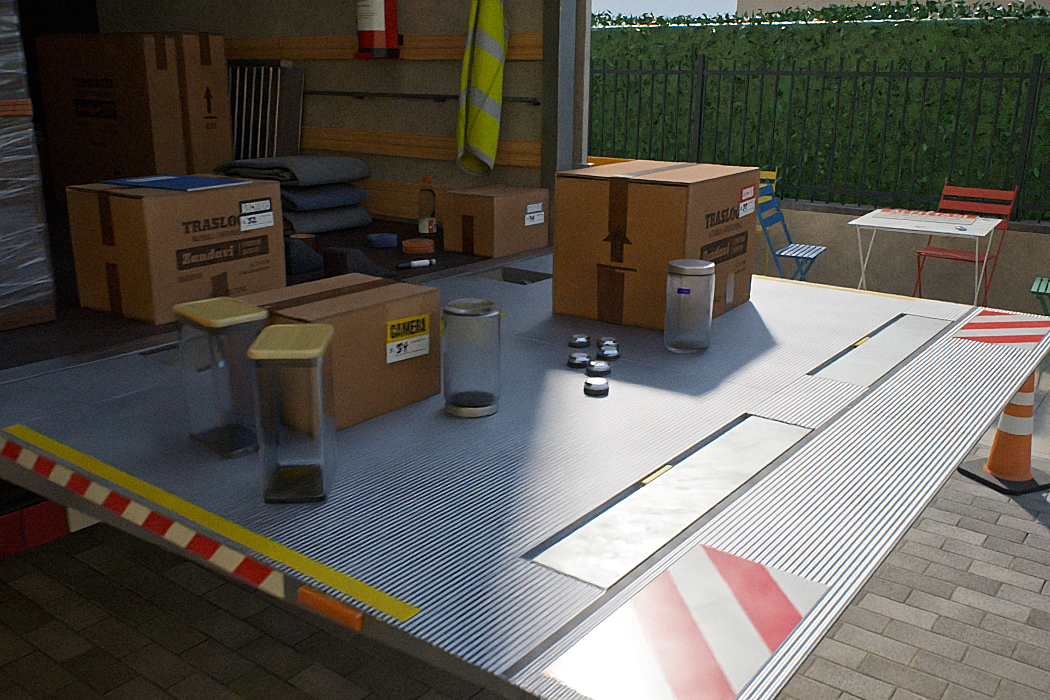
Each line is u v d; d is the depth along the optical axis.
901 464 1.443
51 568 2.784
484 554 1.156
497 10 3.077
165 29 4.388
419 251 3.066
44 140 4.933
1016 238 5.715
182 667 2.330
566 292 2.283
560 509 1.278
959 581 2.779
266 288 2.434
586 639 0.984
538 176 3.281
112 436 1.512
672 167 2.361
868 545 1.191
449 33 3.381
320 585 1.081
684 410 1.665
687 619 1.022
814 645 0.980
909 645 2.461
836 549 1.180
